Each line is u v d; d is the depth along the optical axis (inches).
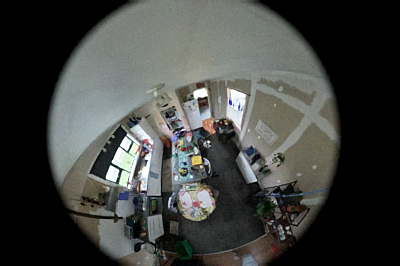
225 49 6.22
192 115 137.83
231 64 16.63
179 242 29.92
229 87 73.09
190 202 50.69
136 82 9.13
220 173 87.73
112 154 49.65
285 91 17.57
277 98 24.97
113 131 57.61
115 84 4.97
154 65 6.79
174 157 84.43
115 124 62.38
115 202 24.04
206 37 3.44
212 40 4.00
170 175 103.42
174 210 47.90
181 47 4.71
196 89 126.19
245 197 55.73
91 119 6.04
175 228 44.87
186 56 7.49
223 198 64.32
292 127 19.68
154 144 112.89
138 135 99.52
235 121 91.15
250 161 57.62
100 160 33.50
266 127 42.45
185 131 105.47
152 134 119.24
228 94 84.63
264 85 30.37
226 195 65.75
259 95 39.01
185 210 45.81
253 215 36.72
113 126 58.86
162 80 18.31
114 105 11.75
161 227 42.45
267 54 4.68
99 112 7.35
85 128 5.60
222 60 12.10
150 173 77.91
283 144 28.24
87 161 20.12
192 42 4.13
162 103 25.08
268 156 44.84
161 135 140.41
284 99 20.30
